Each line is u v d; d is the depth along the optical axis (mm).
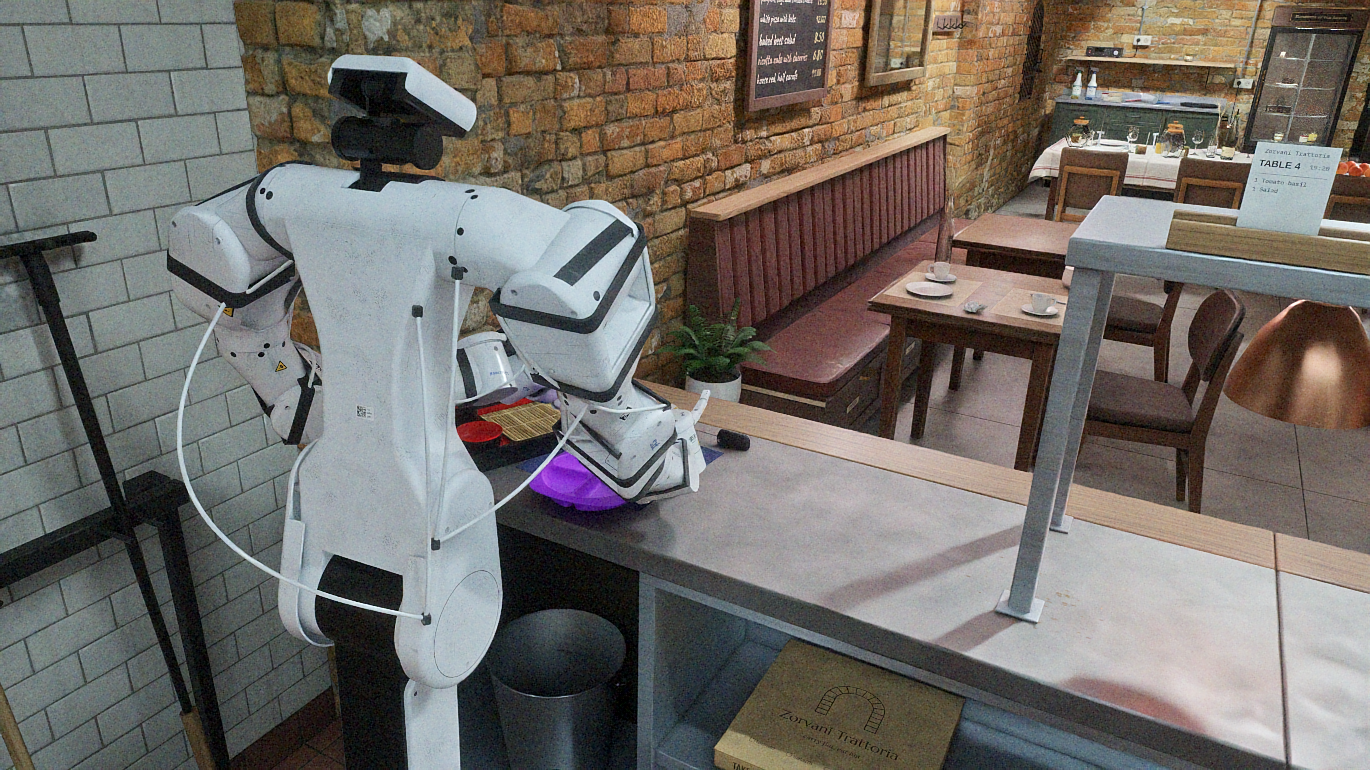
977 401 4427
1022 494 1593
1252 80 9046
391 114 980
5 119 1444
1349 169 6171
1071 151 6506
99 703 1792
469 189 932
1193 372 3365
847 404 3714
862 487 1600
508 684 2024
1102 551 1432
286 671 2195
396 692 1100
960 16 6473
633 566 1424
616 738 2112
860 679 1711
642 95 3032
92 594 1733
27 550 1494
